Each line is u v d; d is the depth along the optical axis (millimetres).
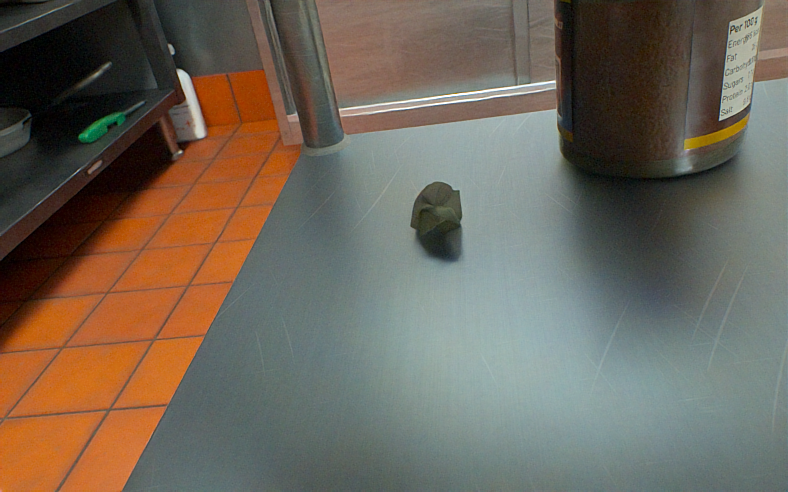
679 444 278
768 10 1340
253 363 366
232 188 1667
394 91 1496
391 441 302
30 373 1124
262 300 418
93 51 1838
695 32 420
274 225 506
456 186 516
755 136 508
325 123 607
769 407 288
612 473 270
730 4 417
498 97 1455
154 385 1044
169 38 1987
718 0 413
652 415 293
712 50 427
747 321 335
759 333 327
